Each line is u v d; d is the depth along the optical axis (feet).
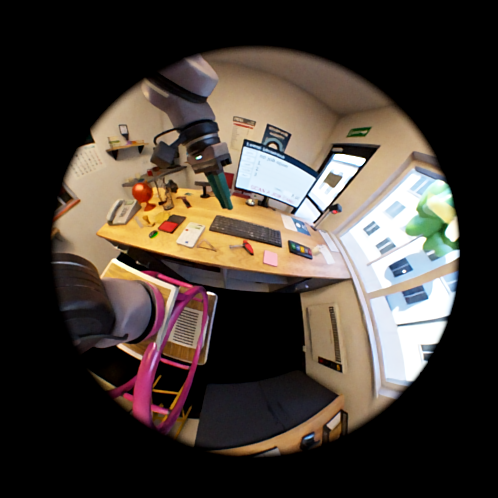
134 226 0.971
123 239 0.783
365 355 0.818
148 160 2.329
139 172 2.201
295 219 2.638
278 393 1.126
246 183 1.712
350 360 1.060
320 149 3.251
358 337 1.226
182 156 3.675
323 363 1.544
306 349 2.596
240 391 1.224
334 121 1.709
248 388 1.360
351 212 2.241
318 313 2.656
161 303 0.545
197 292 1.326
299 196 1.868
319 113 1.639
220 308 3.237
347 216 2.409
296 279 2.334
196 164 0.374
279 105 1.735
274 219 2.226
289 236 2.006
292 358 2.559
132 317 0.252
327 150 2.895
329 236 2.957
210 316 2.505
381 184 1.108
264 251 1.506
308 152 3.596
